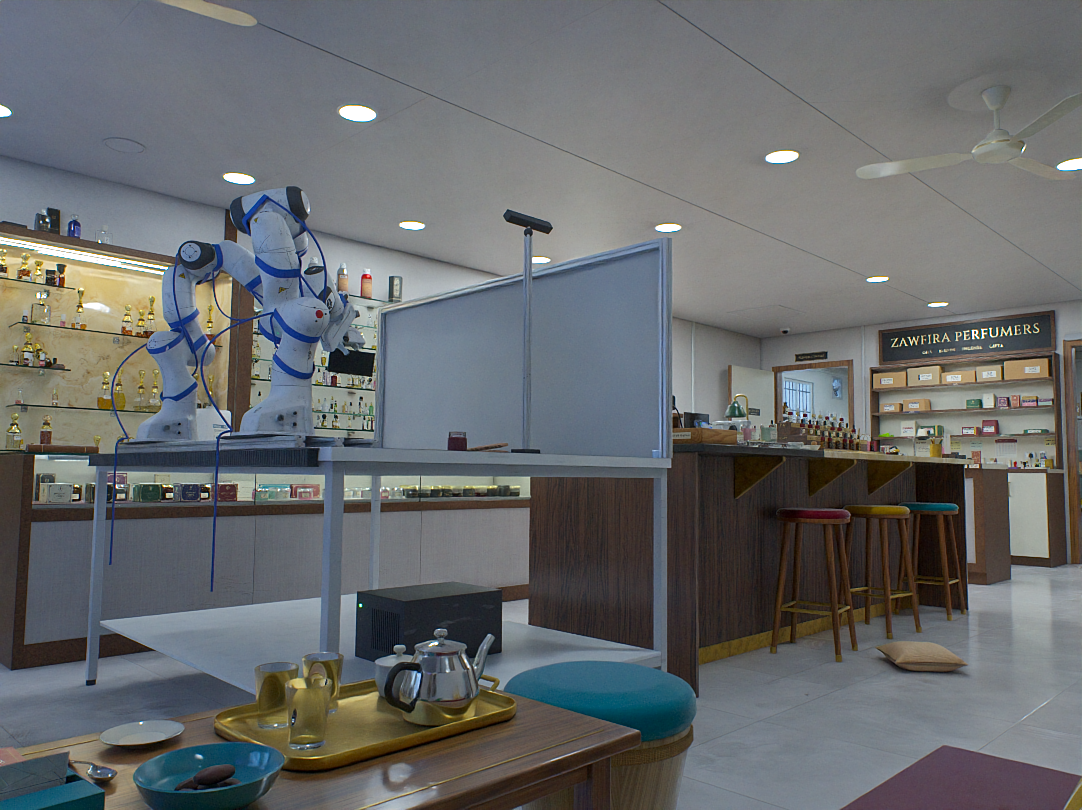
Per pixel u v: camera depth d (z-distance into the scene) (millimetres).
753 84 3671
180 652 2587
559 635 2927
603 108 3928
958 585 4872
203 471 2395
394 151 4483
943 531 4742
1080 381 11140
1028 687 3172
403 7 3094
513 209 5444
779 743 2473
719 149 4406
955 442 8667
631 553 3213
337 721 1150
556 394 3158
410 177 4875
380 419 4003
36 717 2650
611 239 6113
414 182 4958
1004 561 6519
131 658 3493
